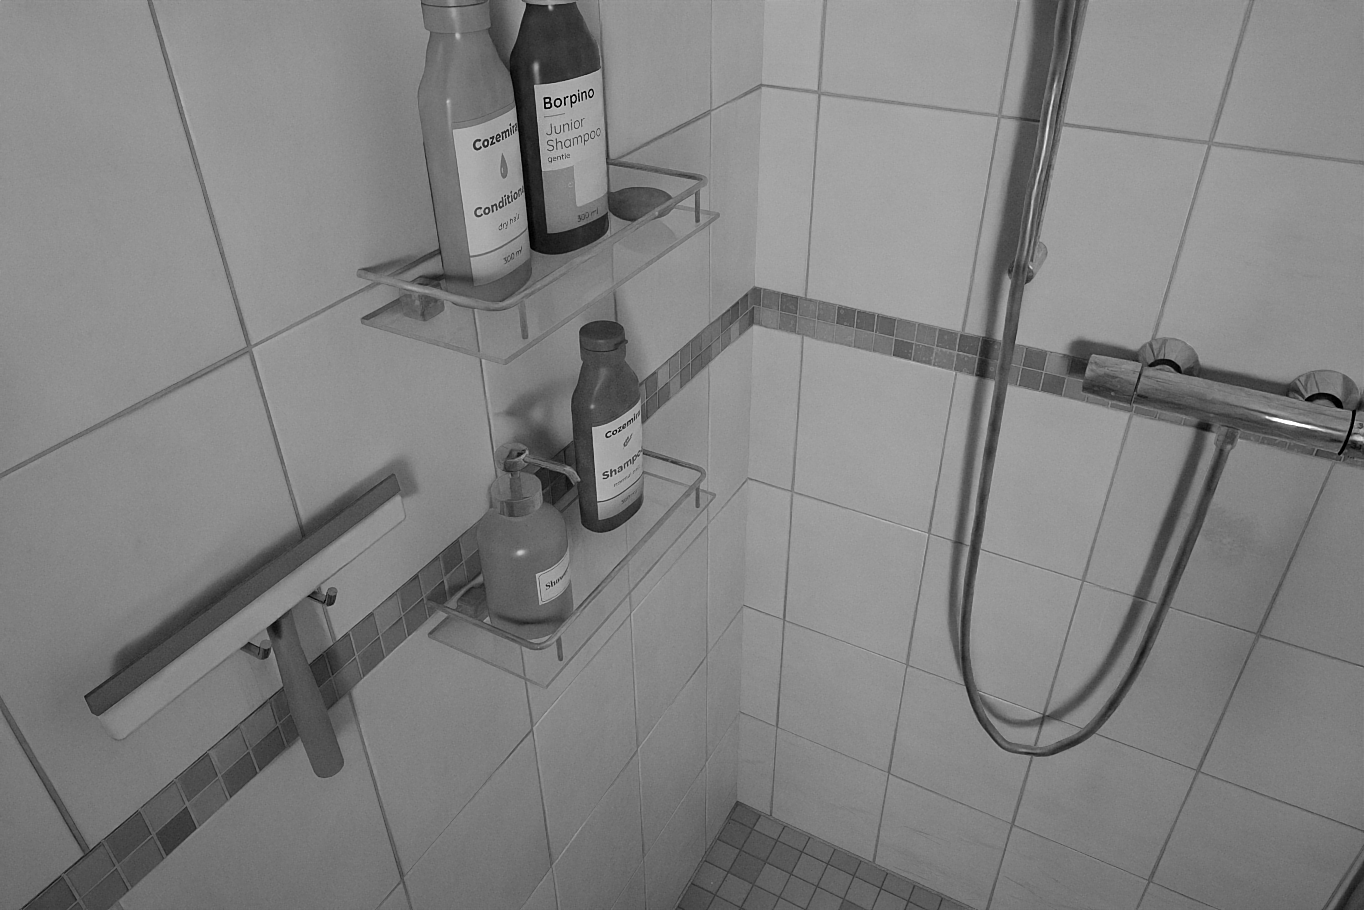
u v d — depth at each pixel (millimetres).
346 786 806
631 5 865
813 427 1347
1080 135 1000
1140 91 955
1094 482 1184
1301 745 1227
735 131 1110
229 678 663
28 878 568
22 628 524
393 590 791
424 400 763
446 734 917
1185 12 905
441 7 591
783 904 1704
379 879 884
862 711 1582
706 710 1576
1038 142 934
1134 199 1006
